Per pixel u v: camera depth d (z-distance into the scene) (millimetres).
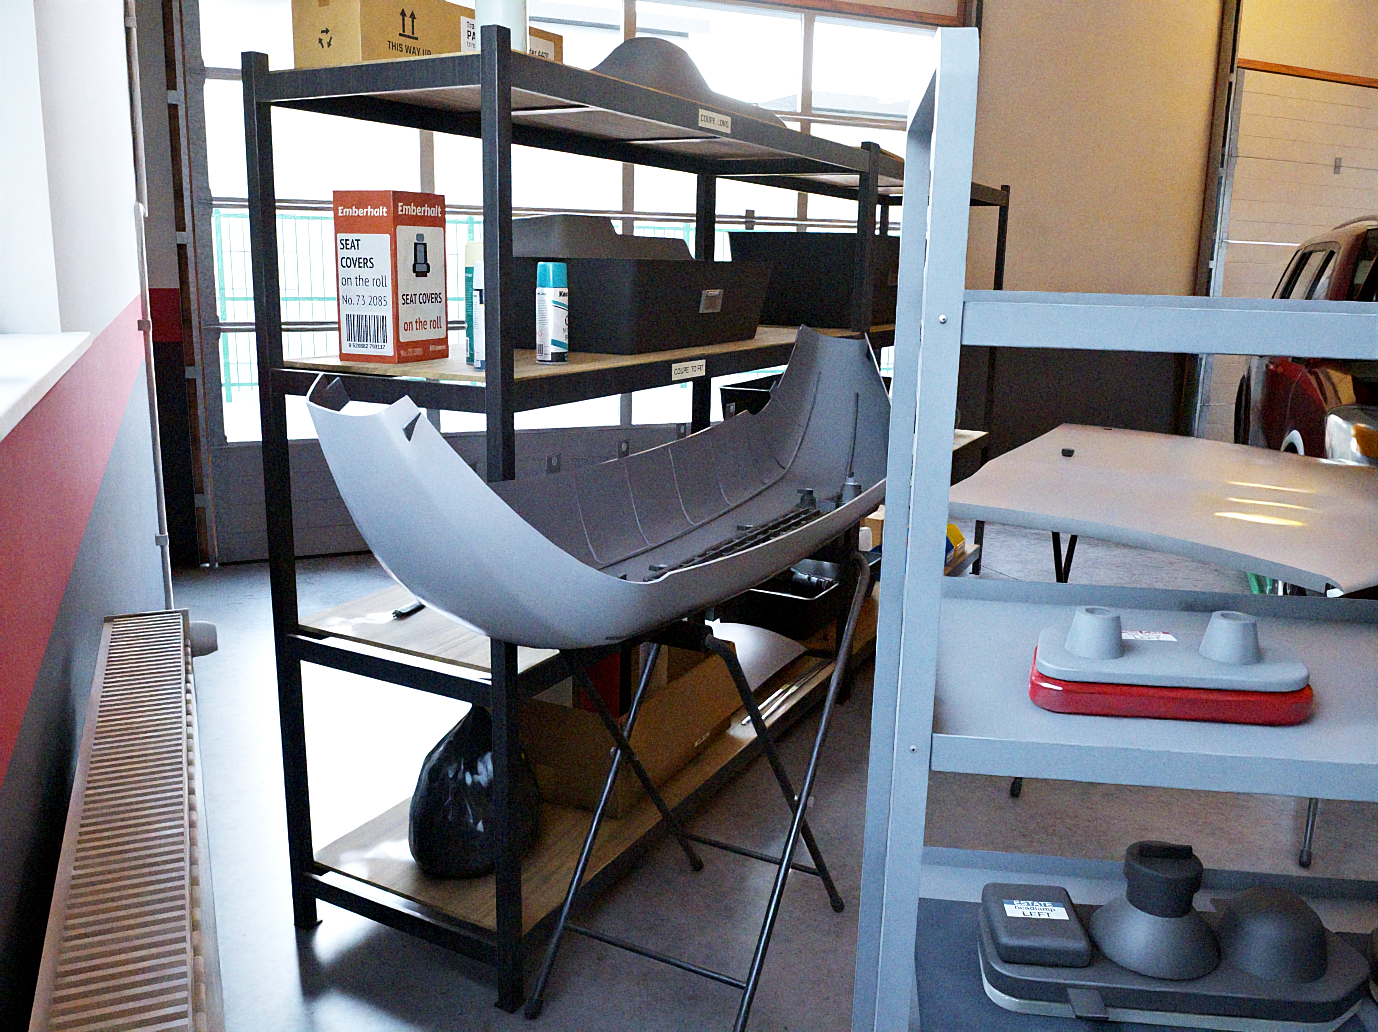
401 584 1578
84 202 2021
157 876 822
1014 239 6900
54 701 1165
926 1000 1273
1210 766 971
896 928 1045
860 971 1625
